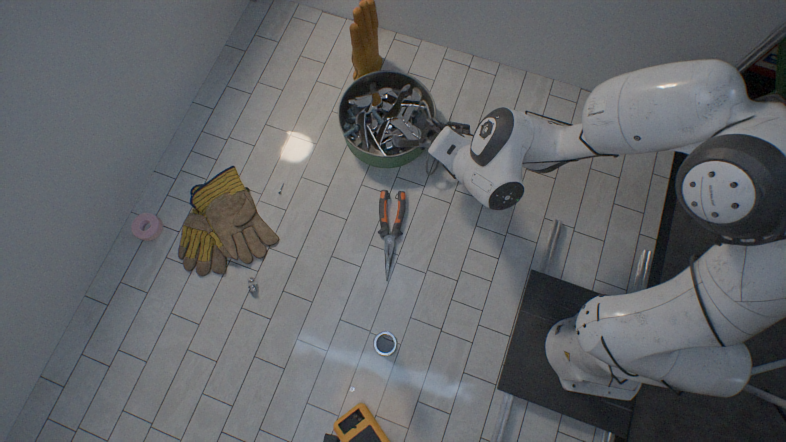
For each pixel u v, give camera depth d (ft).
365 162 3.850
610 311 2.184
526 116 2.586
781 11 2.780
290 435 3.272
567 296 3.441
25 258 2.947
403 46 4.232
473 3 3.622
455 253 3.644
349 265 3.631
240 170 3.893
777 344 5.680
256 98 4.098
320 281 3.598
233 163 3.913
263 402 3.341
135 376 3.411
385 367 3.398
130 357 3.453
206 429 3.294
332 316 3.516
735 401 5.496
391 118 3.768
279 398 3.348
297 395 3.352
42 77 2.637
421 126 3.980
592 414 3.195
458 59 4.179
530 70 4.100
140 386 3.390
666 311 1.980
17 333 3.085
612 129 1.892
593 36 3.493
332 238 3.700
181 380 3.397
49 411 3.348
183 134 4.005
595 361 2.661
